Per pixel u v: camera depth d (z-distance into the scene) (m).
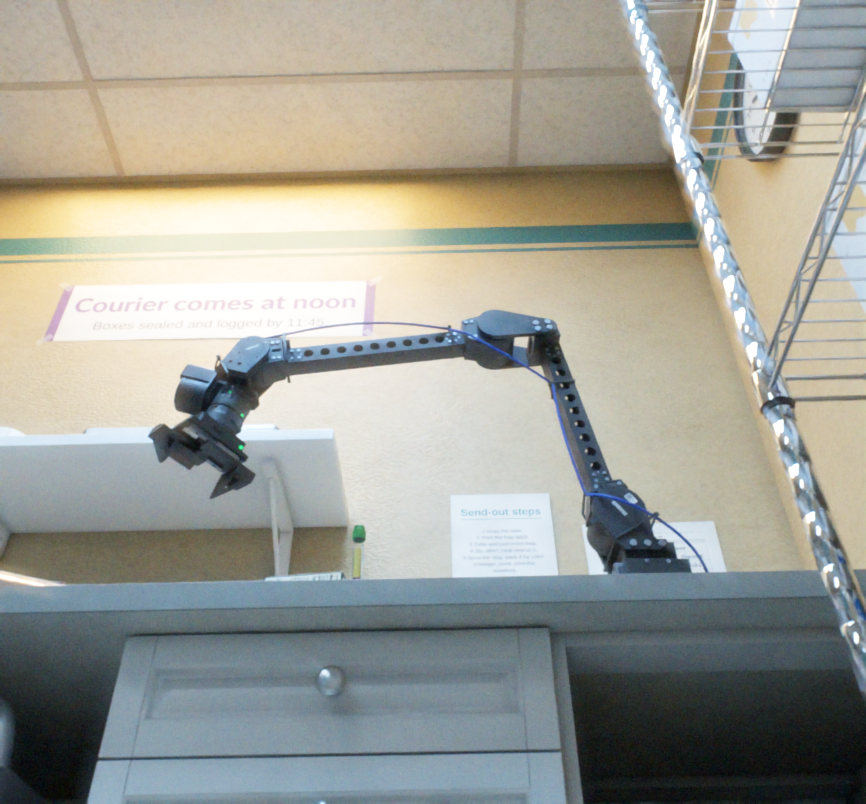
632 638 1.040
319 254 2.495
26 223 2.620
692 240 2.503
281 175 2.739
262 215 2.622
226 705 0.981
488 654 1.010
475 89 2.529
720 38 2.251
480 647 1.016
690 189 1.053
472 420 2.075
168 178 2.742
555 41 2.425
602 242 2.505
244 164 2.710
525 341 2.246
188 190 2.715
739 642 1.034
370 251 2.500
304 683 0.994
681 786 1.430
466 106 2.570
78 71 2.475
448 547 1.845
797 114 1.779
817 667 1.087
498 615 1.014
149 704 0.983
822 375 0.847
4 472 1.723
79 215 2.641
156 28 2.386
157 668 1.009
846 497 1.599
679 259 2.448
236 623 1.021
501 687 0.987
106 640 1.050
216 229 2.582
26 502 1.801
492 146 2.672
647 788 1.431
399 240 2.529
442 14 2.366
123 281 2.435
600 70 2.488
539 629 1.029
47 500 1.796
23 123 2.595
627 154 2.700
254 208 2.646
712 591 0.991
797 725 1.280
